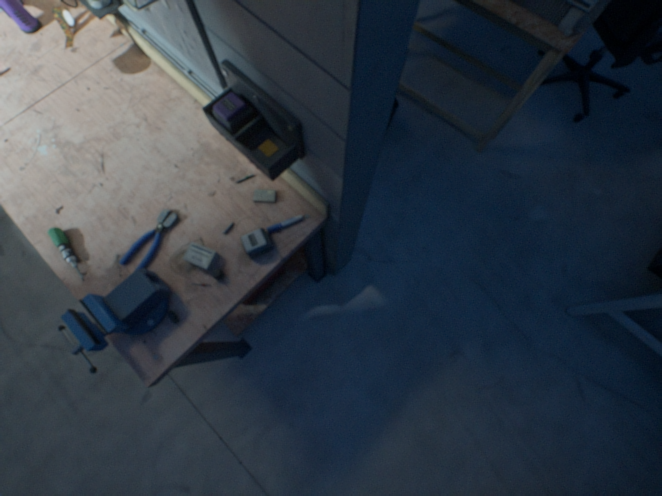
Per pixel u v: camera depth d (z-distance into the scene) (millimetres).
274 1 447
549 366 1708
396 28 440
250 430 1626
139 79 1142
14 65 1162
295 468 1577
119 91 1127
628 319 1502
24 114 1101
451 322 1775
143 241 956
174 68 1055
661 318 1524
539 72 1467
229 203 1002
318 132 642
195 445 1608
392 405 1656
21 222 987
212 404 1661
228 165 1041
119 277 936
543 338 1749
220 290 924
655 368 1703
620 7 1568
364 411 1649
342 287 1833
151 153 1055
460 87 2232
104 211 996
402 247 1900
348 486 1555
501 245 1902
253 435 1619
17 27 1214
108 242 967
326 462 1584
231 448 1603
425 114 2169
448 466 1577
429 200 1987
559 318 1779
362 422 1634
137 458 1592
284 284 1637
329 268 1762
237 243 965
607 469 1571
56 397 1674
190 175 1031
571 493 1543
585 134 2119
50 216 992
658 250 1889
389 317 1784
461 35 2367
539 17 1345
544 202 1980
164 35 870
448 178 2030
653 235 1916
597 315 1783
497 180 2025
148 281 833
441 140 2110
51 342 1753
